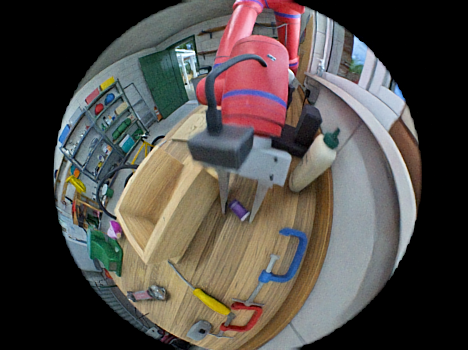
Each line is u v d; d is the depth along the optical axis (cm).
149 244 9.5
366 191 8.6
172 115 229.7
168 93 189.1
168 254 12.9
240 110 10.5
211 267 17.6
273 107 10.2
